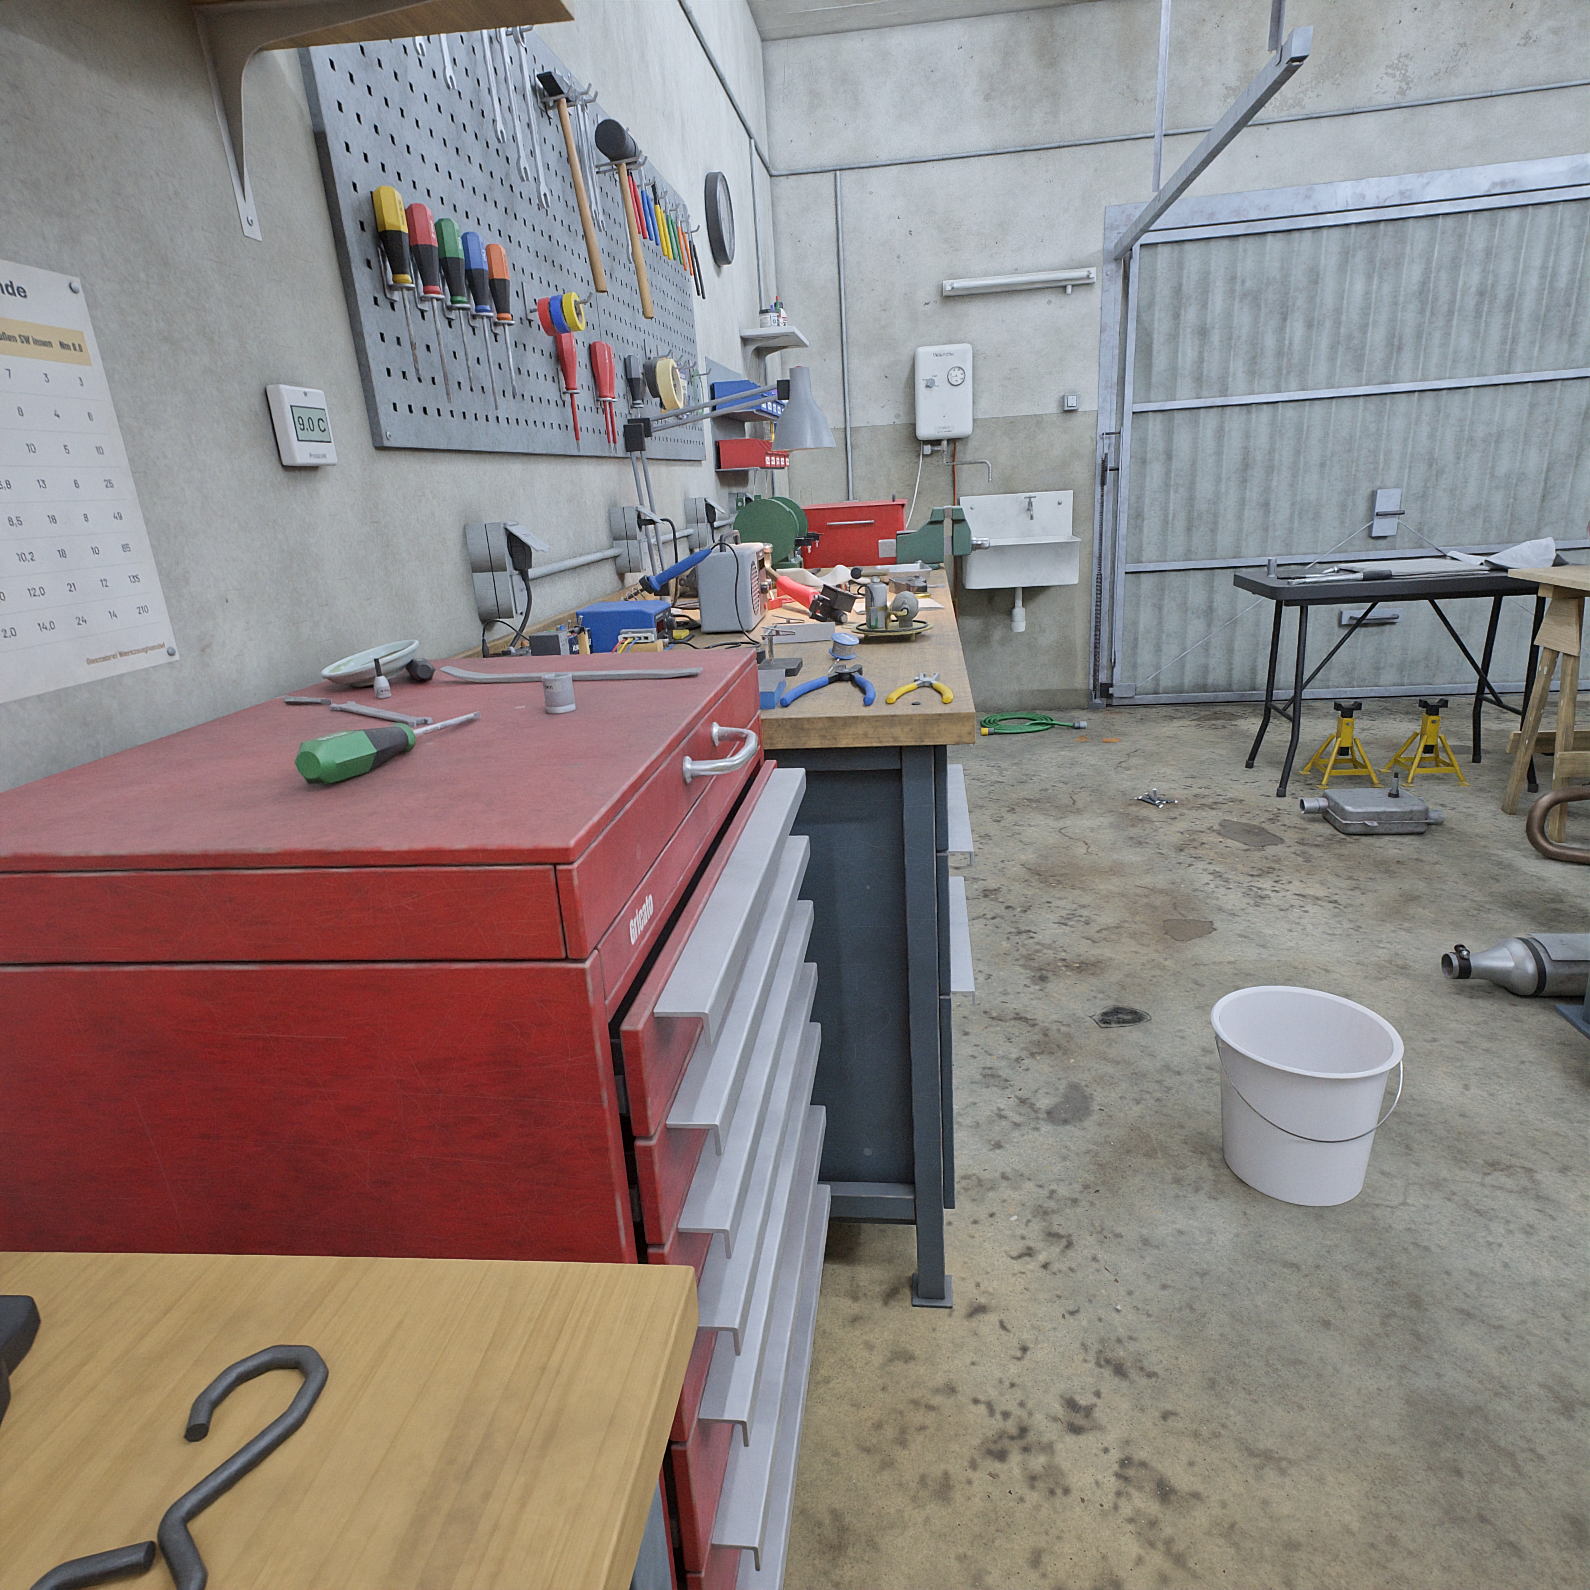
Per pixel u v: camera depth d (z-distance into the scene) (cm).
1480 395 437.7
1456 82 405.9
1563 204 413.8
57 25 78.1
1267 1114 161.1
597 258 178.2
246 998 57.5
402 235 118.2
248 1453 36.0
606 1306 42.1
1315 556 460.1
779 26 412.8
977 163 430.6
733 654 106.6
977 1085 199.5
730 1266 72.1
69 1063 60.2
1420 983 228.4
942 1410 132.1
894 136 430.9
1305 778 372.2
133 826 59.7
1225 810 344.0
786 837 93.8
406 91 126.5
